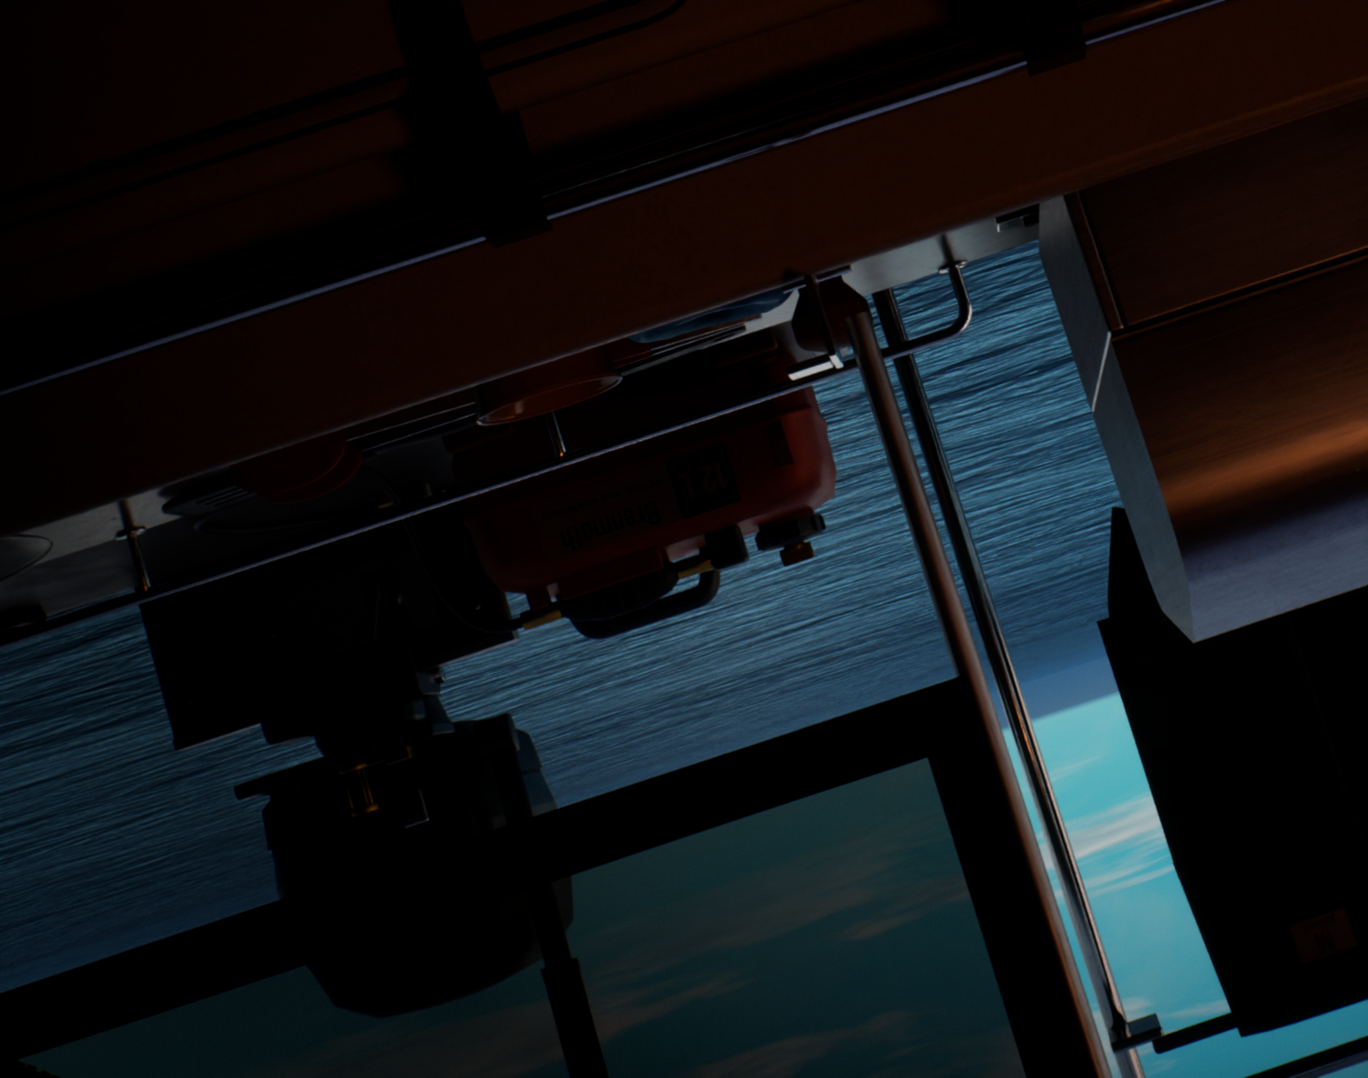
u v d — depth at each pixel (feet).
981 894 4.106
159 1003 3.986
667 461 9.625
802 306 4.624
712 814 4.177
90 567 10.000
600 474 9.611
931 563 4.177
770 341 9.611
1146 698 10.292
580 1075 4.034
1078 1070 4.038
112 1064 4.002
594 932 4.096
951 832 4.127
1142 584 10.355
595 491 9.609
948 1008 4.107
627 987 4.090
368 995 3.977
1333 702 10.290
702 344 5.809
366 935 3.995
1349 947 10.107
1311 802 10.218
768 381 9.670
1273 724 10.257
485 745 10.885
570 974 4.068
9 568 5.486
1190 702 10.284
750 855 4.170
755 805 4.184
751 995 4.130
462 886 4.049
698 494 9.604
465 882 4.052
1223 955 10.138
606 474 9.610
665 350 5.556
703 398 9.664
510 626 9.718
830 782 4.179
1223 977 10.278
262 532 10.283
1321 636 10.330
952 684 4.143
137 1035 3.991
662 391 9.674
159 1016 3.984
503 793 10.858
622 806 4.156
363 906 4.004
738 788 4.187
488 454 9.635
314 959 3.977
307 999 3.965
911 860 4.141
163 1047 3.978
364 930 3.996
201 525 9.615
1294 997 10.094
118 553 9.890
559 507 9.600
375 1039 3.965
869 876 4.153
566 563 9.604
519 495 9.603
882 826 4.156
